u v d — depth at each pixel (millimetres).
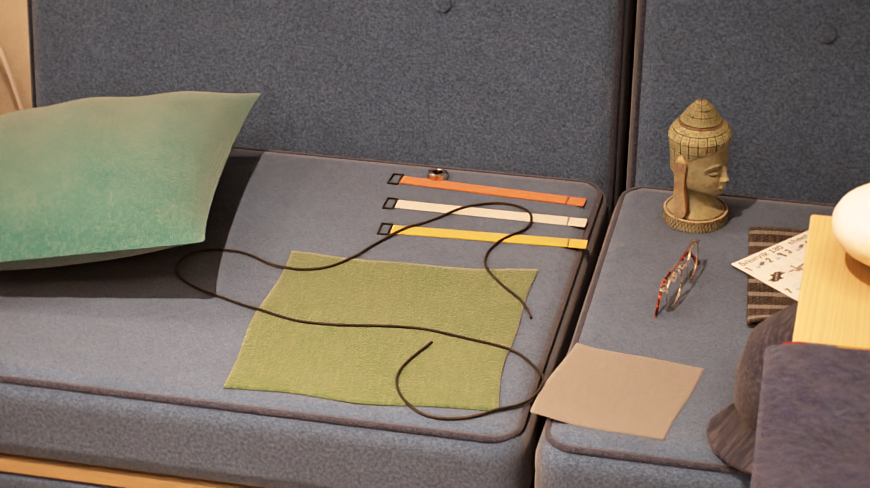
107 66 2790
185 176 2368
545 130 2677
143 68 2779
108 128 2446
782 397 1566
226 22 2728
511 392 2179
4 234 2327
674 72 2610
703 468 2067
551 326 2306
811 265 1753
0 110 3069
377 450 2143
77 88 2812
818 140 2597
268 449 2175
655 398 2163
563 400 2161
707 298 2344
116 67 2787
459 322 2302
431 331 2284
